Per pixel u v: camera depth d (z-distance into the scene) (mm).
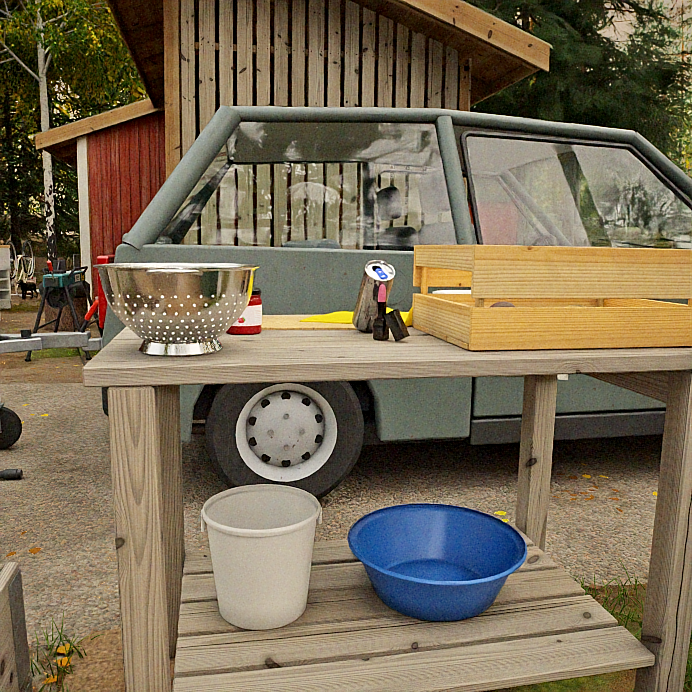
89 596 1687
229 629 1164
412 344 1039
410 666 1059
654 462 2831
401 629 1164
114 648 1467
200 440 3087
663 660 1075
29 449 2900
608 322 1008
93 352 5577
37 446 2946
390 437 2306
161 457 1366
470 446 3048
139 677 896
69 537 2031
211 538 1156
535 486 1552
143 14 5265
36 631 1522
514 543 1292
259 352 943
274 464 2314
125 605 876
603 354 965
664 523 1066
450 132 2328
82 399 3864
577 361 952
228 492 1283
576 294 990
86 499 2342
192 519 2190
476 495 2439
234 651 1092
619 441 3145
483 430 2373
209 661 1063
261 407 2264
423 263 1185
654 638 1089
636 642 1123
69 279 5276
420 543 1431
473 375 923
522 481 1580
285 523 1305
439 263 1100
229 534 1115
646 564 1897
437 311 1115
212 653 1085
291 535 1127
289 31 5733
